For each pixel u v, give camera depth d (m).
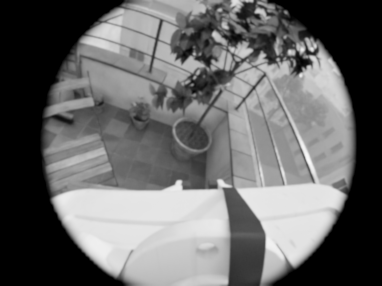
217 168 1.379
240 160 1.175
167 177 1.400
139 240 0.053
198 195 0.090
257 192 0.091
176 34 0.519
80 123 1.306
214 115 1.603
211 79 0.762
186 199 0.084
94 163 0.768
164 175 1.399
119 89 1.418
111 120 1.480
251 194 0.088
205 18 0.456
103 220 0.063
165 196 0.089
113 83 1.362
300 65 0.691
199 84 0.760
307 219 0.060
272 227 0.058
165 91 0.681
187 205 0.077
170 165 1.486
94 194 0.088
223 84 0.845
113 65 1.187
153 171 1.374
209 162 1.616
